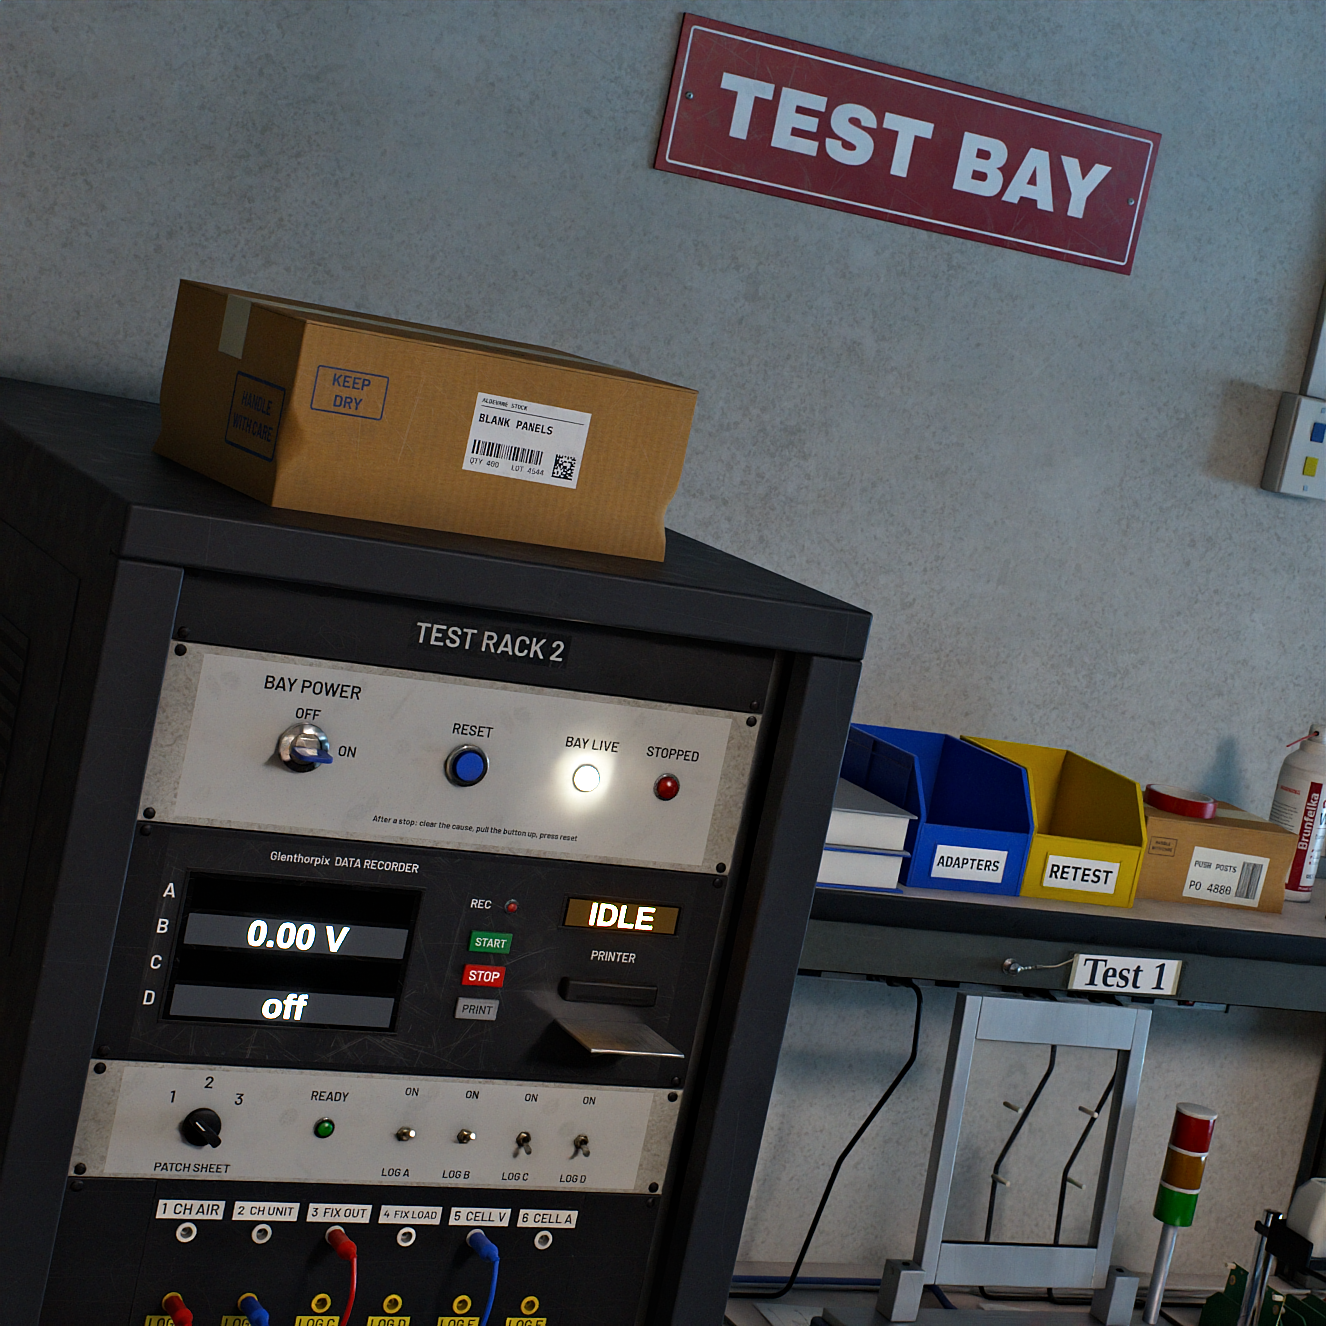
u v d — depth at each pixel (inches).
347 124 113.35
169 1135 85.99
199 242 111.66
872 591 128.12
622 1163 93.12
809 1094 131.83
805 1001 130.76
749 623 89.54
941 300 126.79
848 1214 134.08
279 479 85.82
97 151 109.29
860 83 122.77
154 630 81.13
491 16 115.11
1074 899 121.07
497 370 88.80
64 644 83.55
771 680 92.23
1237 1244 144.93
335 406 86.25
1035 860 119.93
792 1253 133.11
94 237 109.86
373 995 88.03
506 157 116.52
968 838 117.83
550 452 90.32
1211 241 132.51
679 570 91.84
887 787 119.05
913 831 117.04
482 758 88.01
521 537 90.42
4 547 90.83
